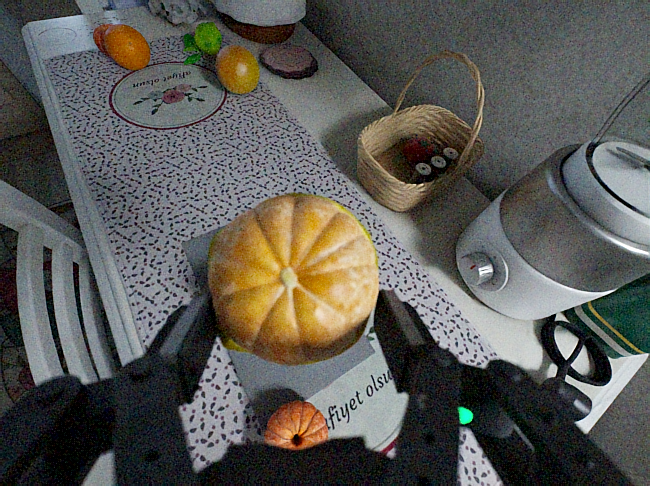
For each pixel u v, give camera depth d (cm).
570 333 39.6
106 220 40.6
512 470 7.7
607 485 5.7
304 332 9.5
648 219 23.2
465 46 45.9
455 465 5.4
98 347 42.2
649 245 25.1
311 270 9.6
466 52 46.2
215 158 48.4
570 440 6.5
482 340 37.7
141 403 6.9
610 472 5.9
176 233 40.8
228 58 50.0
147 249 39.1
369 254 11.0
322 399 32.4
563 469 6.0
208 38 58.7
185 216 42.3
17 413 6.5
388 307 11.2
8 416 6.4
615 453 55.3
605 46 32.9
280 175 48.0
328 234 10.0
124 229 40.2
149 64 59.1
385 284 40.2
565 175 27.7
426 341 10.1
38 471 7.1
